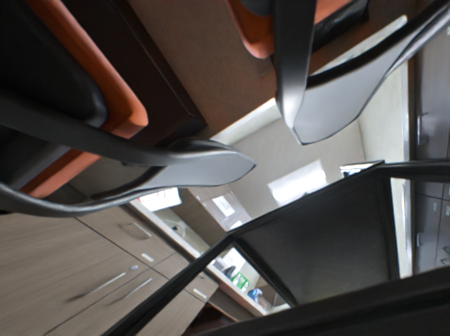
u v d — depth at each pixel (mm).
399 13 385
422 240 745
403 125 545
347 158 2244
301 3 147
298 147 2147
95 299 492
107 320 499
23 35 163
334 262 754
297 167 2301
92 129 203
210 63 428
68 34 186
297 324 104
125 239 618
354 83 353
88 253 514
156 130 457
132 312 280
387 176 432
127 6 358
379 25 396
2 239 390
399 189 1645
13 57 172
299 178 2436
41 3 172
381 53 249
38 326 392
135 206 675
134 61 376
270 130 2024
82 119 207
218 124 509
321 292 900
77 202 655
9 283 378
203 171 544
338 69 256
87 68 198
